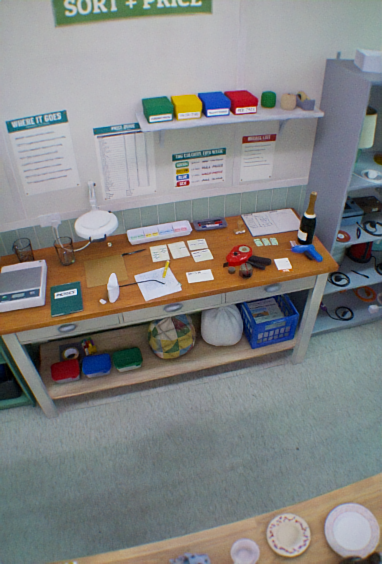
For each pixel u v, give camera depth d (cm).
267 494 212.4
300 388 262.9
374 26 185.2
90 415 248.1
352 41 188.8
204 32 170.6
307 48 186.8
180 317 250.3
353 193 259.7
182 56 176.1
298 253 220.9
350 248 284.9
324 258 218.0
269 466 224.6
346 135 193.6
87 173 204.4
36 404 252.3
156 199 225.8
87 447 232.2
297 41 183.2
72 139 189.6
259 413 250.1
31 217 211.9
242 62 184.4
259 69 189.4
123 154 202.6
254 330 254.4
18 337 191.7
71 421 244.5
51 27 151.8
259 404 254.8
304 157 232.4
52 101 174.0
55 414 243.7
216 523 200.9
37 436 235.8
